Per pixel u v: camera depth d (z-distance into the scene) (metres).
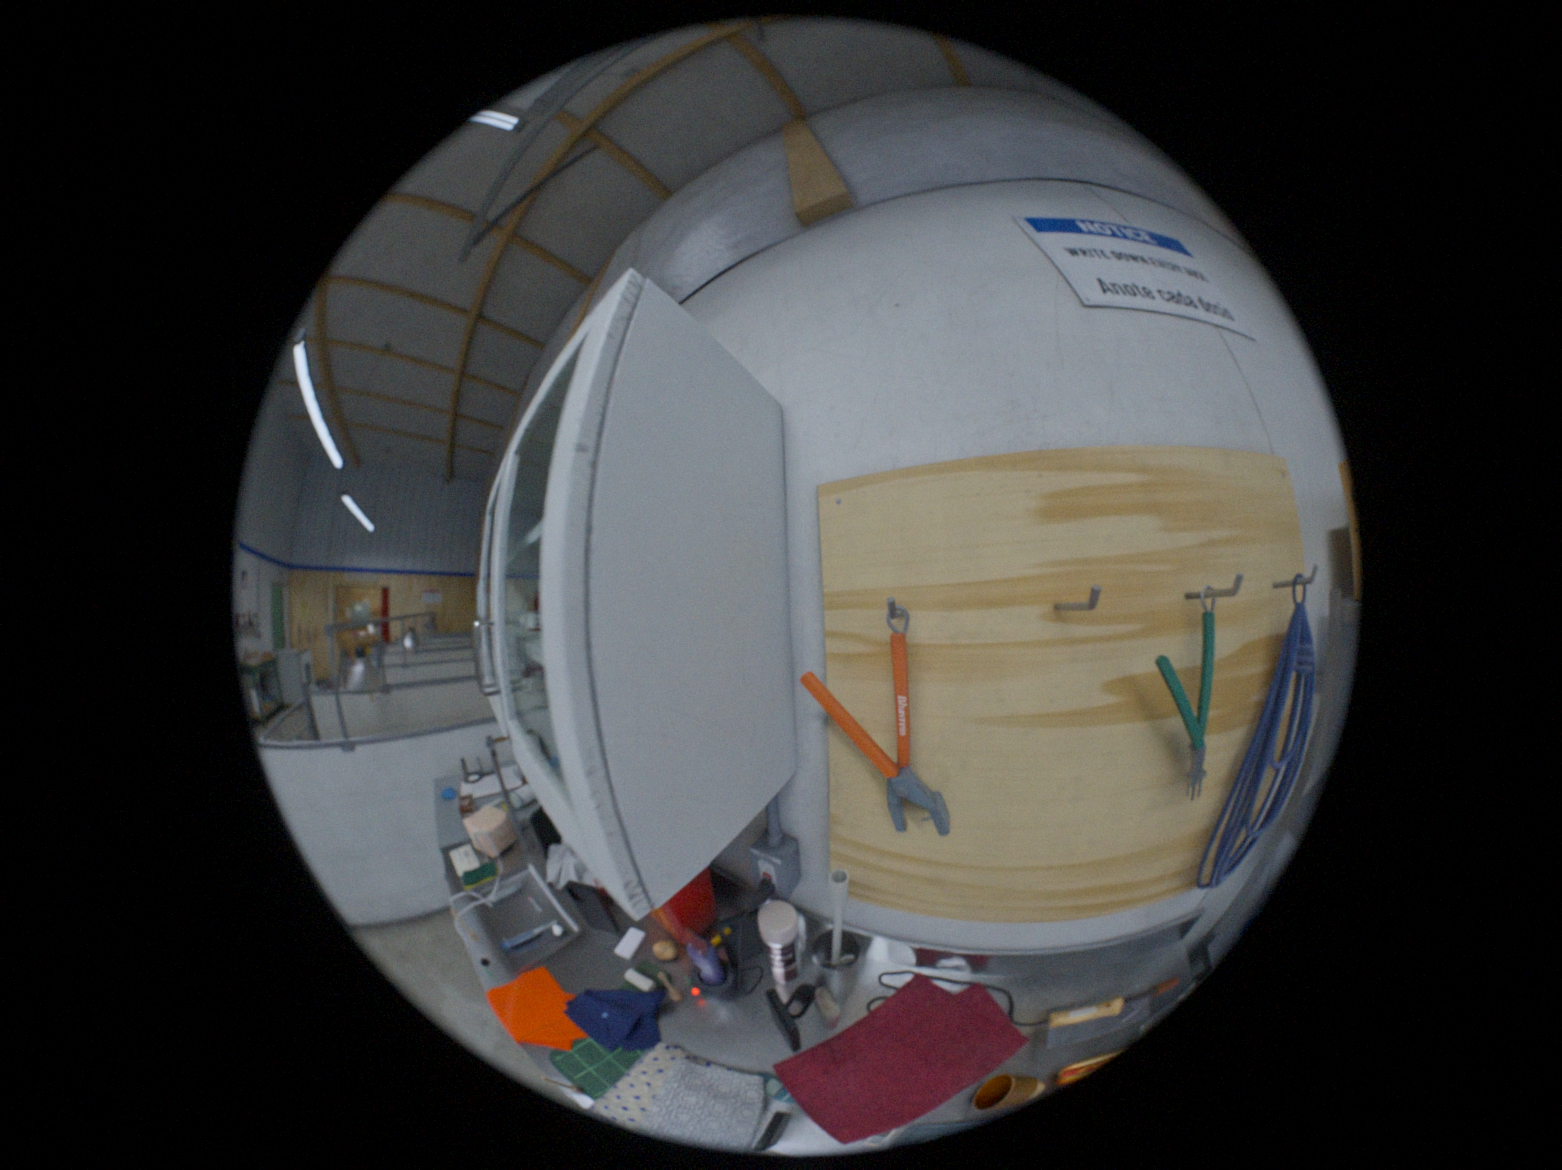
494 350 1.797
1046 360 0.234
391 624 2.630
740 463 0.313
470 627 4.376
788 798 0.399
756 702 0.313
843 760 0.339
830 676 0.352
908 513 0.311
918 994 0.186
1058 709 0.224
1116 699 0.190
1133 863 0.127
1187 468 0.141
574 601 0.148
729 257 0.517
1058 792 0.209
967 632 0.278
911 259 0.308
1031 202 0.169
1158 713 0.159
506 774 0.754
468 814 0.430
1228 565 0.113
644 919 0.357
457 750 0.716
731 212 0.487
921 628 0.302
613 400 0.167
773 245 0.457
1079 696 0.213
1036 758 0.229
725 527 0.286
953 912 0.240
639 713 0.180
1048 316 0.221
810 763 0.383
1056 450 0.228
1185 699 0.120
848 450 0.368
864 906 0.323
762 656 0.332
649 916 0.369
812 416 0.396
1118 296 0.149
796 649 0.399
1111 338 0.179
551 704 0.157
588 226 1.001
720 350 0.279
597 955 0.230
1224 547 0.116
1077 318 0.199
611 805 0.145
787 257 0.433
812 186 0.350
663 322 0.200
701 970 0.221
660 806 0.179
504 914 0.215
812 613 0.389
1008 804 0.237
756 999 0.209
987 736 0.259
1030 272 0.218
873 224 0.334
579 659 0.147
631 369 0.177
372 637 2.997
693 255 0.568
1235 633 0.103
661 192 0.913
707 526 0.261
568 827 0.176
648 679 0.192
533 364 2.289
